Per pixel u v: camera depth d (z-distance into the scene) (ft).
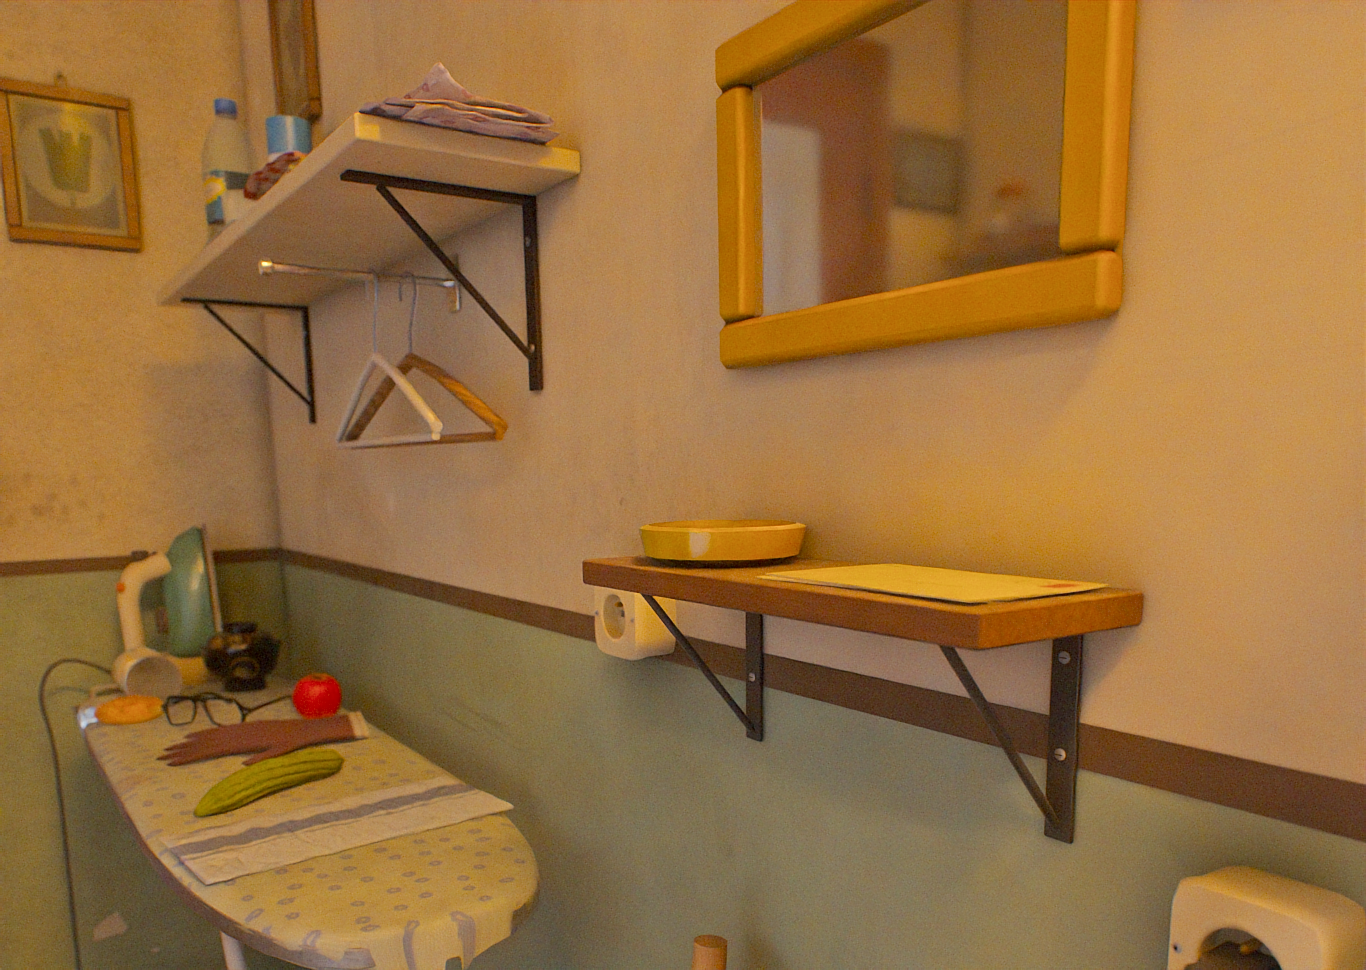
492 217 3.586
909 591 1.688
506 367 3.620
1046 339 1.846
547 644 3.581
